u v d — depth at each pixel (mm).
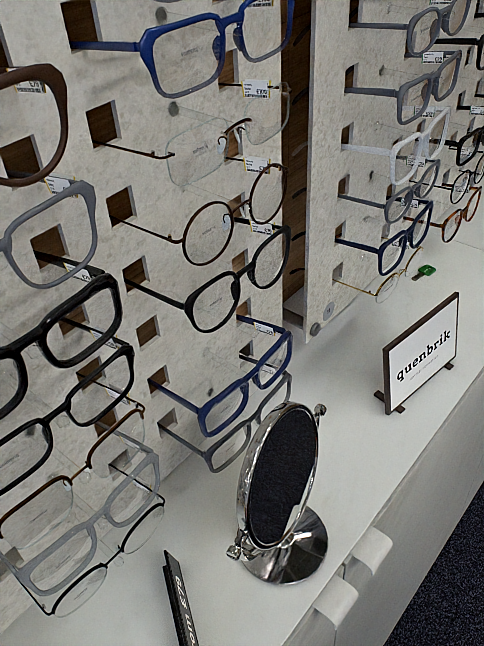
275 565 597
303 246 901
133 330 484
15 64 318
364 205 729
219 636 556
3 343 387
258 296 618
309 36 703
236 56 449
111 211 573
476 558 1552
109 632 563
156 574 604
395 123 704
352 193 690
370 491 663
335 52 547
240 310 834
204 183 478
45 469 469
